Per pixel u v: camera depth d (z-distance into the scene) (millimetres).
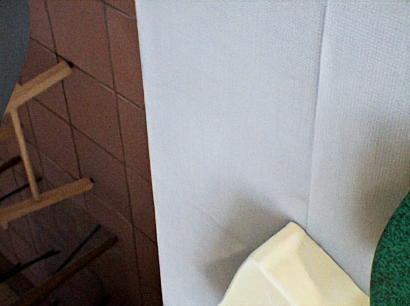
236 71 263
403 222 197
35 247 3397
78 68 2041
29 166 2148
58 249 3125
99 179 2351
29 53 2249
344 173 247
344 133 236
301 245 278
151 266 2398
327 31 218
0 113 90
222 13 252
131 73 1817
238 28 250
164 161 345
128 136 2020
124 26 1725
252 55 251
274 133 265
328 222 268
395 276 212
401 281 211
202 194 333
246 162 290
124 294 2757
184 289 408
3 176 3183
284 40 235
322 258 277
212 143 302
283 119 257
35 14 2066
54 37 2052
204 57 274
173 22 278
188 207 351
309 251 277
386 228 204
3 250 3919
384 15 199
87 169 2387
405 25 195
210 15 258
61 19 1960
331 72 226
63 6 1911
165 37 288
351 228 260
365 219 251
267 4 232
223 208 324
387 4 196
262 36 242
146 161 2014
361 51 212
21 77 2406
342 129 236
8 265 3896
